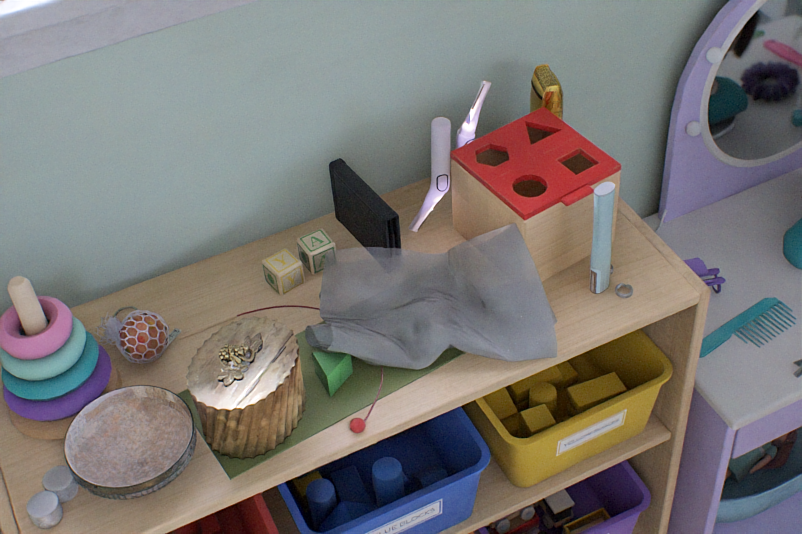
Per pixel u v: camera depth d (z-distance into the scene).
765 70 1.611
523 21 1.415
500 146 1.330
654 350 1.441
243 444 1.160
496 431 1.402
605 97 1.567
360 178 1.349
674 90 1.622
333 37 1.301
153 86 1.235
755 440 1.561
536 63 1.469
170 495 1.152
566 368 1.562
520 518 1.697
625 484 1.640
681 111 1.585
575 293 1.319
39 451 1.200
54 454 1.196
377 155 1.444
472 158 1.316
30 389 1.173
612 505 1.696
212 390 1.134
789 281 1.629
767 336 1.554
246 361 1.158
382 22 1.319
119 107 1.232
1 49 1.114
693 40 1.575
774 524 1.902
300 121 1.355
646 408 1.452
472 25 1.382
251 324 1.194
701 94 1.581
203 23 1.215
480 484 1.462
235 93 1.288
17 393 1.180
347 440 1.188
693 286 1.319
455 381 1.236
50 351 1.156
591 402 1.453
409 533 1.372
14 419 1.212
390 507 1.298
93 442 1.185
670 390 1.463
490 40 1.410
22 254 1.294
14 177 1.227
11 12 1.040
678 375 1.428
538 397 1.463
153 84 1.233
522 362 1.250
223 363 1.151
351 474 1.458
